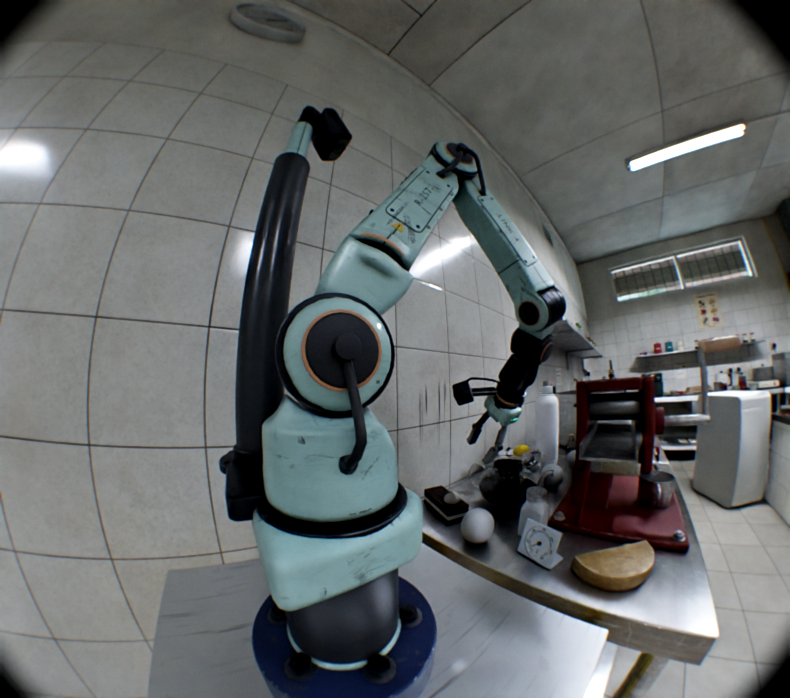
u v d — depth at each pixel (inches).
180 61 9.19
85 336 7.97
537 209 74.61
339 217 19.98
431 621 5.51
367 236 6.65
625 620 4.33
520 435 37.71
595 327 115.12
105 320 8.86
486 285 34.97
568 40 18.99
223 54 11.82
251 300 8.32
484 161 47.19
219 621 5.28
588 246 101.43
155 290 10.96
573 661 3.19
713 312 58.04
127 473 8.75
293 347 5.00
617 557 7.52
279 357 5.07
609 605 5.49
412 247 7.30
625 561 6.97
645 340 90.36
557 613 5.56
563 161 55.22
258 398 7.96
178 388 11.58
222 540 11.46
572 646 3.79
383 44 28.36
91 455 7.47
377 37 26.63
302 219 17.73
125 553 7.26
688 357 70.07
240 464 7.33
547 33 19.28
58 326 6.74
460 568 9.99
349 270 6.24
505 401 12.43
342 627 3.97
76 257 7.34
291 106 17.29
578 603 6.46
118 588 6.06
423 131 31.89
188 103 10.87
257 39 13.96
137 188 9.60
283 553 3.45
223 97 12.79
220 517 11.78
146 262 10.53
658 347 80.62
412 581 9.31
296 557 3.46
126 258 9.64
